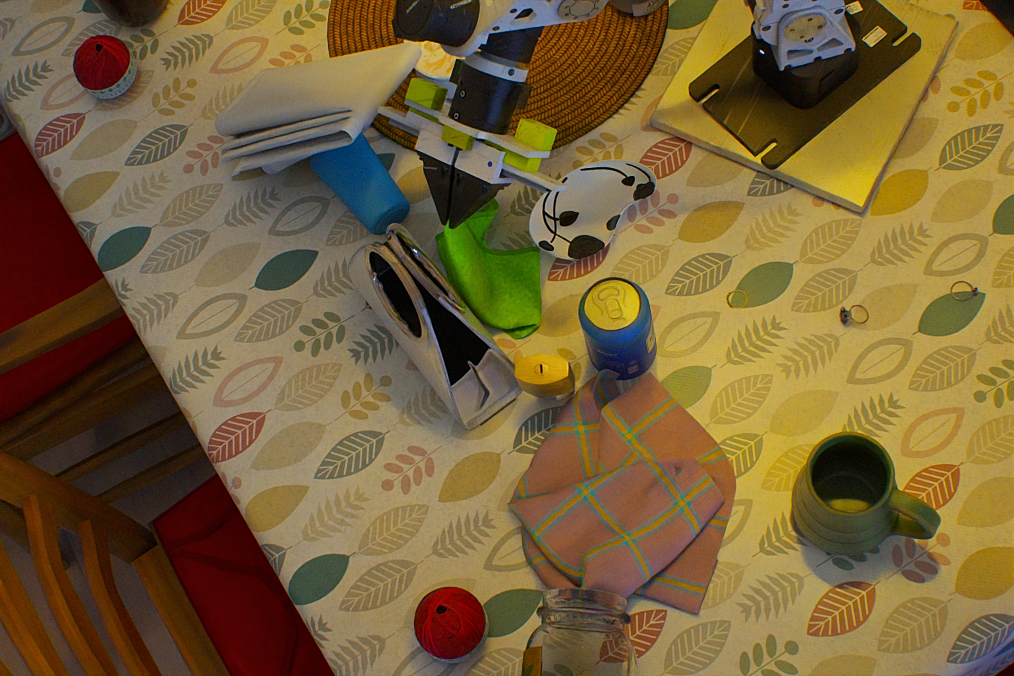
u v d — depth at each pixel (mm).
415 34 1373
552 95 1675
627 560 1443
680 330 1559
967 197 1563
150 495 2430
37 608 2391
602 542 1455
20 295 2040
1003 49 1614
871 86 1595
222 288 1657
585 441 1530
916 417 1489
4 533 2446
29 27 1825
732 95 1614
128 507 2428
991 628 1406
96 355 2011
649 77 1670
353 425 1578
